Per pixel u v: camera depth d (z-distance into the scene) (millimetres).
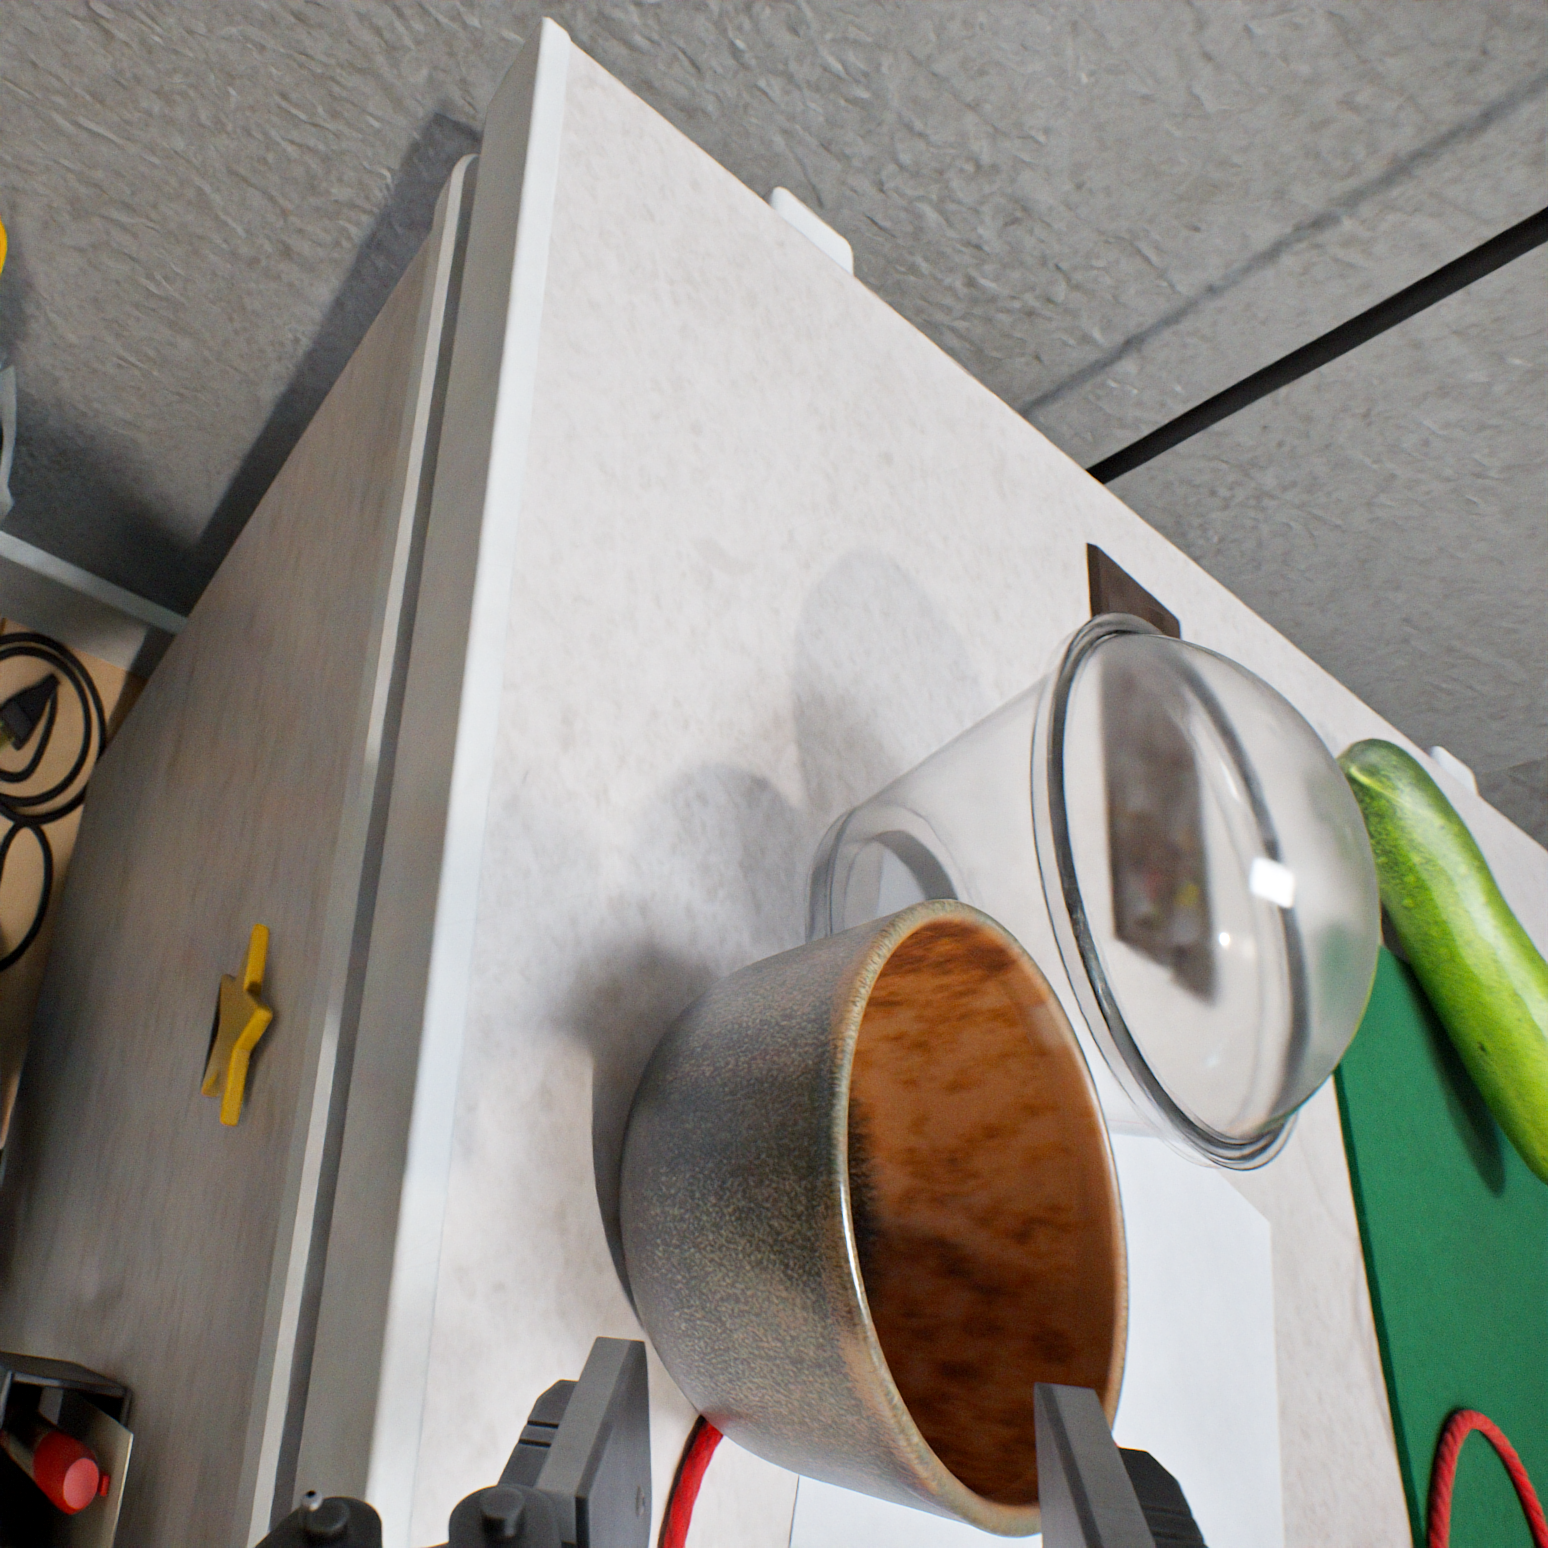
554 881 264
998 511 415
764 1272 194
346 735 341
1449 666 678
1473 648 662
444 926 245
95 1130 518
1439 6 389
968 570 394
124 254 571
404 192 516
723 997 234
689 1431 248
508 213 324
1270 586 644
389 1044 249
